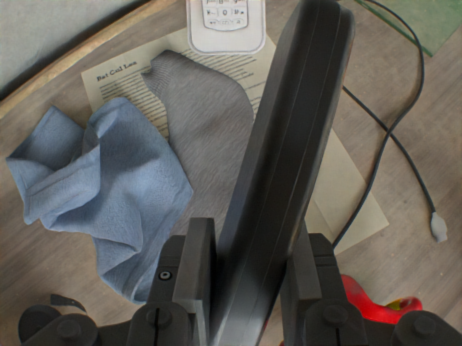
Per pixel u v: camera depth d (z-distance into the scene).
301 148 0.089
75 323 0.070
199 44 0.402
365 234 0.329
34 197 0.333
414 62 0.398
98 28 0.493
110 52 0.426
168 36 0.428
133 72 0.411
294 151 0.089
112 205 0.316
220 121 0.375
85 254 0.337
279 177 0.089
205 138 0.366
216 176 0.354
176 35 0.428
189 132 0.372
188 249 0.098
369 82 0.389
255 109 0.383
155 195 0.344
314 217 0.338
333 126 0.371
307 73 0.088
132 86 0.403
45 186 0.332
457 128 0.363
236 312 0.092
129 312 0.315
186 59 0.406
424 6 0.425
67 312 0.316
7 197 0.363
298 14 0.091
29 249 0.341
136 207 0.327
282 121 0.089
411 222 0.329
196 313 0.082
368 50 0.406
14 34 0.404
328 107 0.089
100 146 0.357
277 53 0.121
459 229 0.322
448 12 0.421
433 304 0.298
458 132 0.361
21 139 0.389
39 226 0.349
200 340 0.087
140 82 0.405
